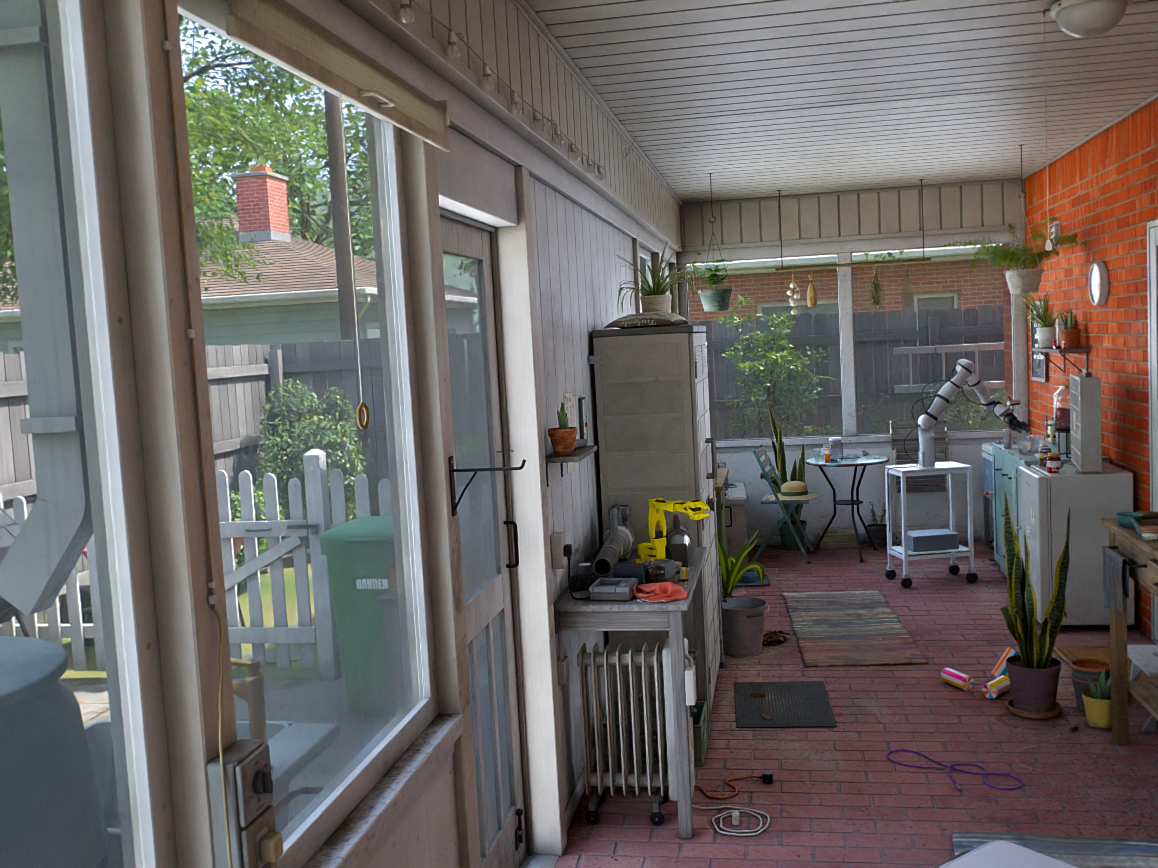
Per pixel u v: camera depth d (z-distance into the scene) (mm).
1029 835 3628
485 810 3222
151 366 1441
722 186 7784
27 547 1287
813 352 10957
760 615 5761
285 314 1983
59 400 1354
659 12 3506
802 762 4361
